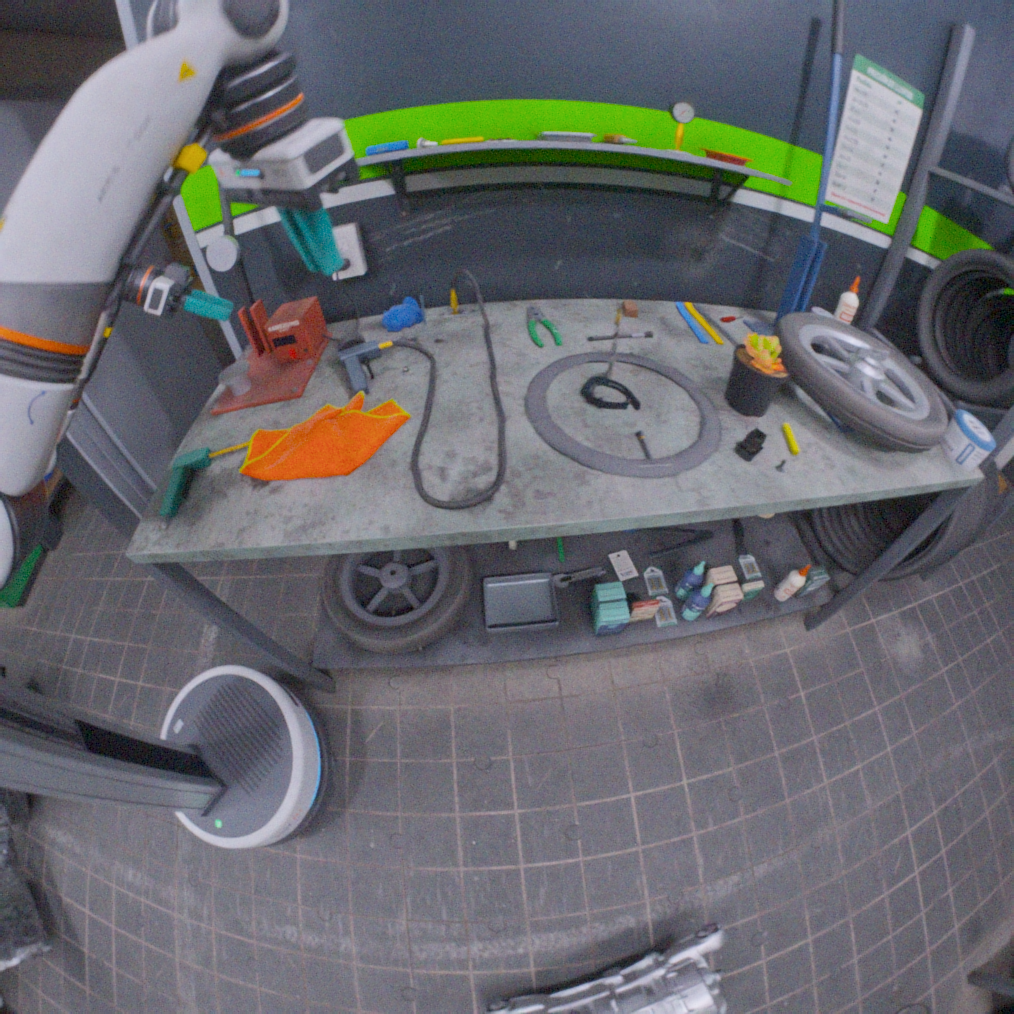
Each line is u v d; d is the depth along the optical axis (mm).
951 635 1064
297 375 704
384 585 1115
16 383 87
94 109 59
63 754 321
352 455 550
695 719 1056
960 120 330
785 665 1127
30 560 1304
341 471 527
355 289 818
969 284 550
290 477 532
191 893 640
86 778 355
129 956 411
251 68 109
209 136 120
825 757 905
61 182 66
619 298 898
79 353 119
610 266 830
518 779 982
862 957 434
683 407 620
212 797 668
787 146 549
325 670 1184
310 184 174
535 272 837
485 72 473
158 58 63
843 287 827
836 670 1084
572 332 778
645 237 770
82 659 1098
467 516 492
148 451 1356
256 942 587
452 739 1059
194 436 629
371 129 538
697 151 596
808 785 861
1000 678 875
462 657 1046
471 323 814
